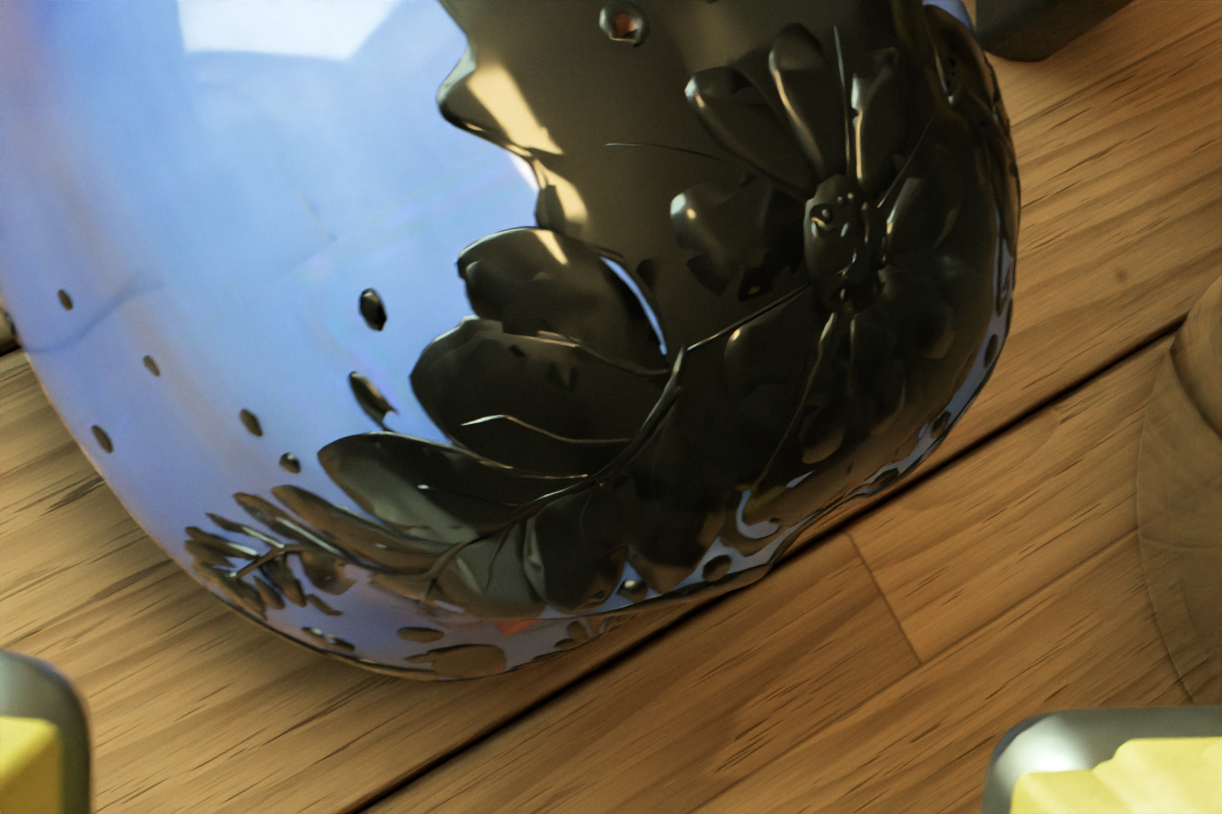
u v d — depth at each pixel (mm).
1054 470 383
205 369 240
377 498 239
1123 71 397
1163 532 392
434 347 231
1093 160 392
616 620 297
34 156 248
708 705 351
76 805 119
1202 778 123
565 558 244
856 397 252
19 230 258
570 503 239
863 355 250
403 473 237
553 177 229
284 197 227
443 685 333
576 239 230
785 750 356
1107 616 385
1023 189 386
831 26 244
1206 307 402
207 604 319
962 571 373
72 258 251
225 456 252
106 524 314
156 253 235
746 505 249
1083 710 128
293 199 227
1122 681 385
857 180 245
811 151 241
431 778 332
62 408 270
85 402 265
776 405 245
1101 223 392
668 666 349
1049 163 388
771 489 250
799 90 241
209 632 319
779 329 242
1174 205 399
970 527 375
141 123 230
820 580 362
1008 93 386
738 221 237
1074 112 392
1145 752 126
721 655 353
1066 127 391
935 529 372
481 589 248
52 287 258
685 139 234
